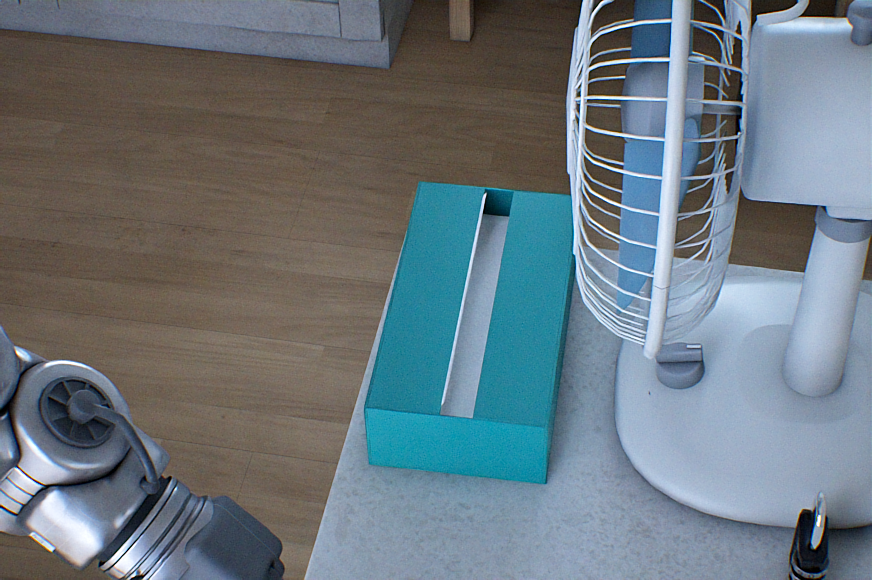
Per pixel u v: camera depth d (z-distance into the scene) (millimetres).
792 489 1072
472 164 2457
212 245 2350
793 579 1031
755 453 1087
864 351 1141
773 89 908
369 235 2357
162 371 2186
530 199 1222
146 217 2393
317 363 2190
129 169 2467
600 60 2622
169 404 2146
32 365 862
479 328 1160
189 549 859
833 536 1081
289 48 2624
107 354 2210
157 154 2489
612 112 2532
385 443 1111
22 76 2627
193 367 2190
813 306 1058
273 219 2384
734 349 1144
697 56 956
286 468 2069
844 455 1084
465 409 1109
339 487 1118
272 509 2026
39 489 847
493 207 1245
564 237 1193
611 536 1085
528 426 1073
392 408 1086
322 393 2153
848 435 1092
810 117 907
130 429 854
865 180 921
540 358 1113
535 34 2672
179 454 2089
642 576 1063
